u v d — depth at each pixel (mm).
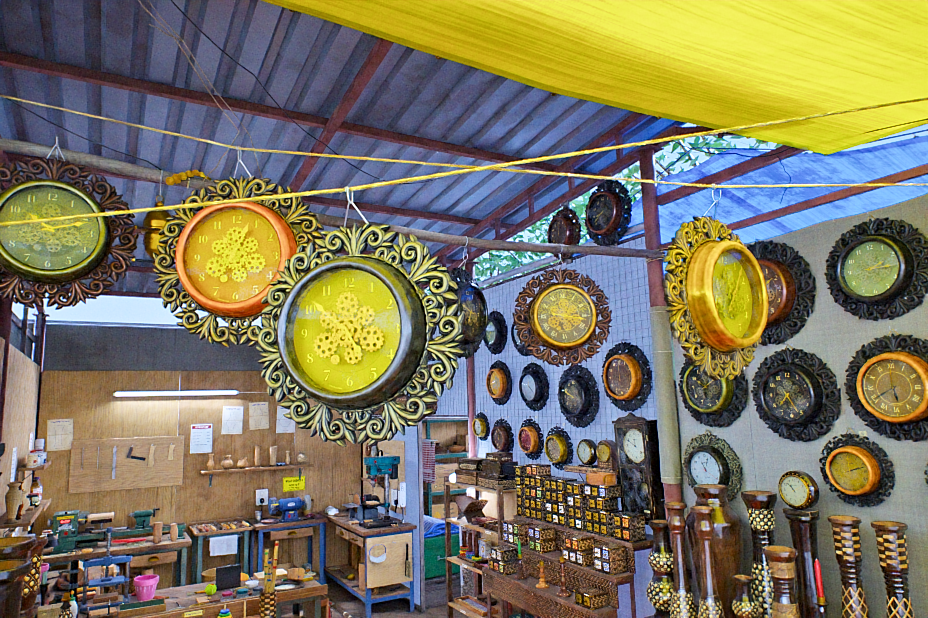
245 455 6810
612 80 2094
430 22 1762
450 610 4791
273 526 6350
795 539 2565
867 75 2020
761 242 2927
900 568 2246
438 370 1087
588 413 3942
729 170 3125
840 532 2411
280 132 3803
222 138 3754
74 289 1979
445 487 4923
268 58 3124
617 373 3678
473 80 3382
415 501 6162
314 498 7105
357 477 7387
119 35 2836
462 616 5803
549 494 3905
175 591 4052
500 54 1943
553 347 3014
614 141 4244
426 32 1826
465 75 3379
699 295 1439
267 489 6826
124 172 2171
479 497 5117
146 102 3344
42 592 3633
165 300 1722
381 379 1054
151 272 5820
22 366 4804
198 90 3278
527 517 4083
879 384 2424
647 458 3390
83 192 1976
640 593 3545
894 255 2411
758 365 2954
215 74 3161
